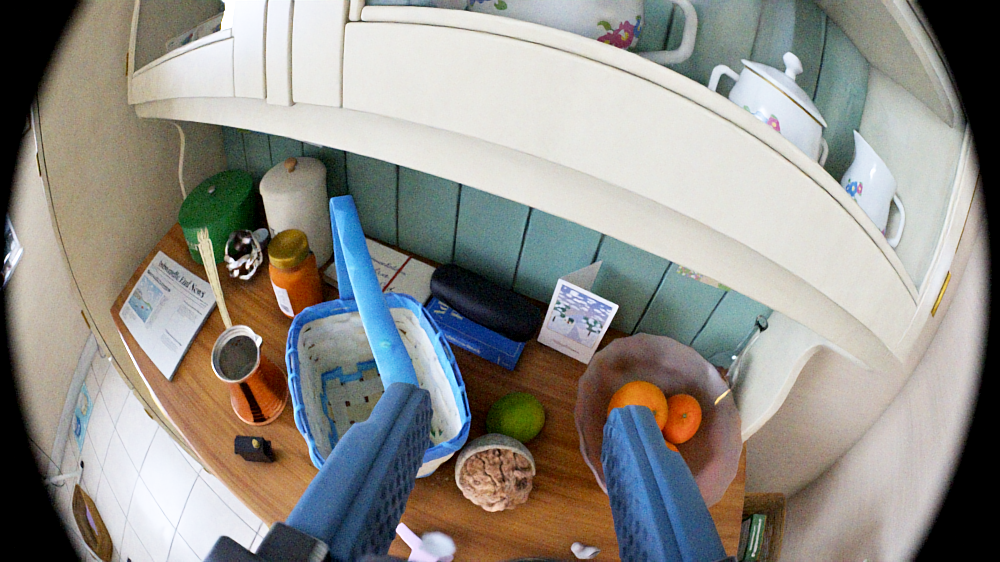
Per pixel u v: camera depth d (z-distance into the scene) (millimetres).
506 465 324
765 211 142
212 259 343
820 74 221
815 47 202
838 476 569
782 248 148
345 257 257
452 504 356
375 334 214
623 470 72
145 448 788
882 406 430
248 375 321
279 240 433
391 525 60
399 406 81
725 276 193
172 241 522
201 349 401
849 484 477
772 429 629
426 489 363
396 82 169
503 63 148
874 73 139
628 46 199
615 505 71
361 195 568
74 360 591
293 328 334
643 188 163
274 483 318
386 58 161
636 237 201
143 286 422
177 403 329
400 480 67
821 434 581
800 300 177
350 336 403
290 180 455
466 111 169
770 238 149
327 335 387
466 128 174
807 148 163
